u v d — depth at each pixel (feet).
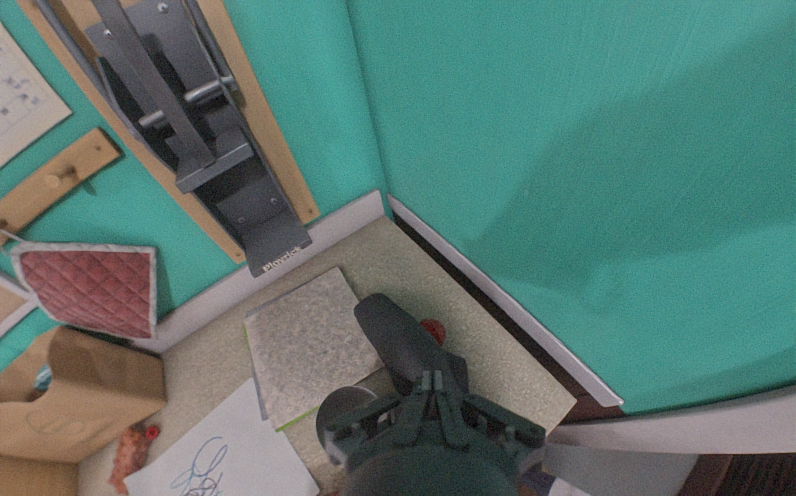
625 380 0.706
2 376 0.711
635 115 0.373
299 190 1.312
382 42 0.886
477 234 1.118
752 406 0.307
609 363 0.749
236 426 1.053
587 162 0.518
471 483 0.202
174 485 0.872
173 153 0.823
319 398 1.083
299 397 1.096
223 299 1.451
